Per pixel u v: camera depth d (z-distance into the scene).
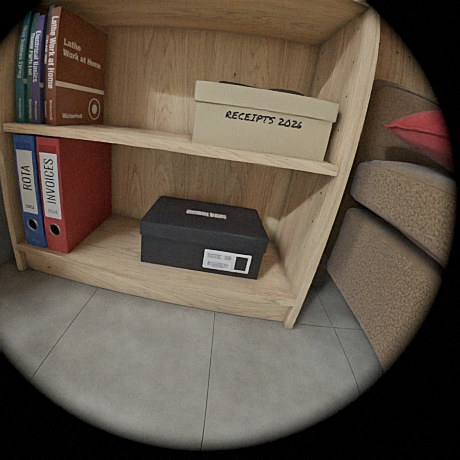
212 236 0.497
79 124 0.530
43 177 0.465
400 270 0.307
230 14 0.451
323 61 0.505
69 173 0.489
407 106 0.417
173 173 0.697
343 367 0.404
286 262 0.580
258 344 0.454
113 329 0.443
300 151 0.417
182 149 0.404
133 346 0.414
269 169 0.659
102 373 0.351
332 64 0.452
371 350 0.441
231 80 0.595
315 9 0.363
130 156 0.695
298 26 0.451
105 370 0.358
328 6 0.340
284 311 0.511
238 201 0.702
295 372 0.395
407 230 0.282
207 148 0.398
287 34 0.506
